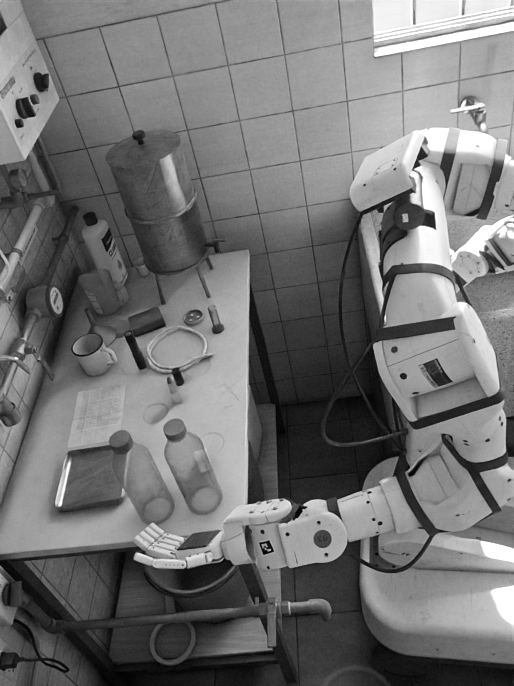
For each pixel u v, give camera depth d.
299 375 2.434
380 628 1.538
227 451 1.355
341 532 1.010
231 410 1.439
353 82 1.664
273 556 1.032
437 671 1.652
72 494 1.345
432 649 1.519
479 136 1.119
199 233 1.655
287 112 1.720
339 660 1.810
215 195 1.895
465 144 1.099
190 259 1.662
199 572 1.892
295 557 1.013
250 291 1.967
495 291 1.987
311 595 1.963
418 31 1.654
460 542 1.507
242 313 1.683
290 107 1.710
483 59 1.624
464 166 1.101
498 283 2.011
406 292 0.885
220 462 1.337
